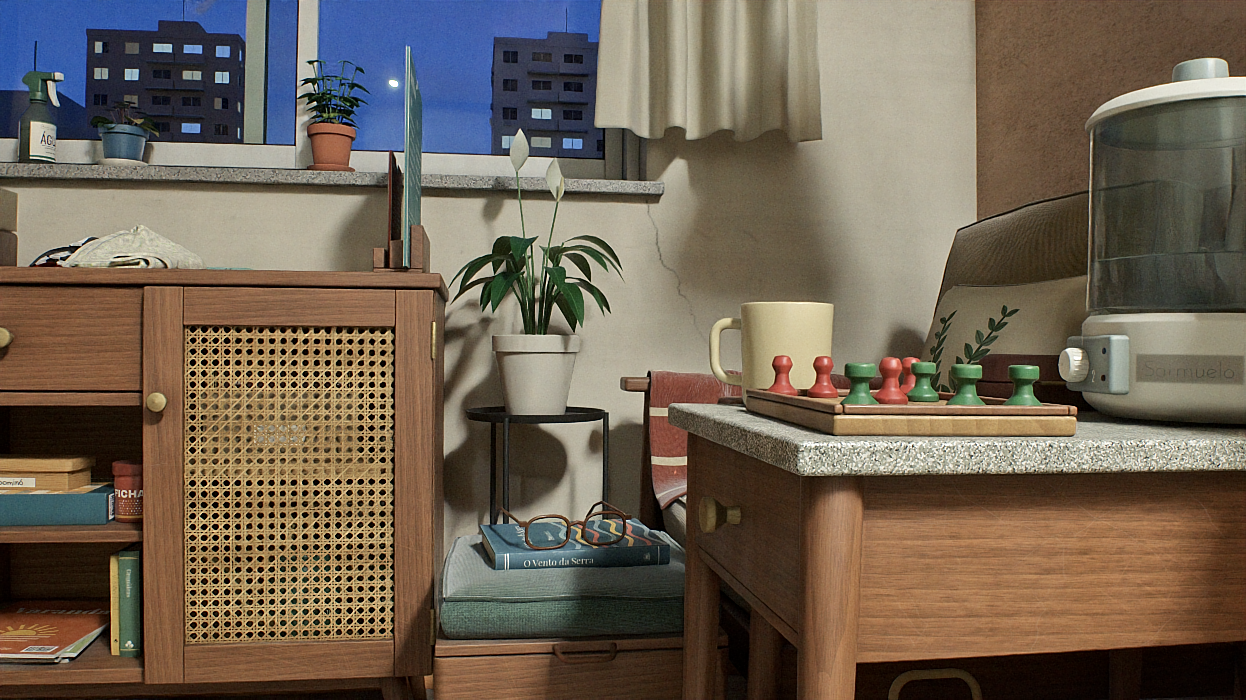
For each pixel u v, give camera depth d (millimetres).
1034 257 1337
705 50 1722
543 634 962
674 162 1802
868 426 551
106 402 1252
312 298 1275
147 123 1656
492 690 947
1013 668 1011
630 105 1660
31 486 1321
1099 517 573
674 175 1802
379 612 1299
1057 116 1630
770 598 616
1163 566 580
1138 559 577
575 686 959
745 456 680
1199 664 1050
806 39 1755
